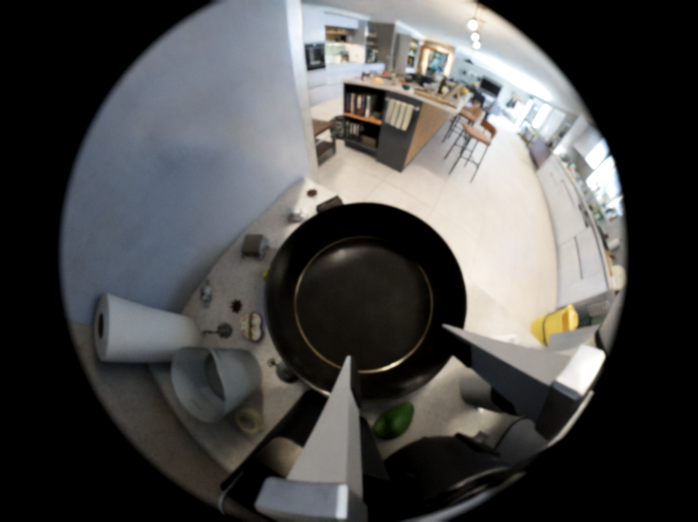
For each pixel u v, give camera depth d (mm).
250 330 272
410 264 345
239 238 379
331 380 227
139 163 102
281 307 281
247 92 176
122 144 62
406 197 1601
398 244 360
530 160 2615
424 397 235
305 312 308
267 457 122
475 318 295
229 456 116
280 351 207
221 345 276
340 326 298
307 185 444
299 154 391
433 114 1425
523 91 2810
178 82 76
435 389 240
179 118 118
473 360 59
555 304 1033
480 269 1283
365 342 285
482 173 1895
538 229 1509
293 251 308
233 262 353
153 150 112
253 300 319
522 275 1234
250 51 115
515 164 2251
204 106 138
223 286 330
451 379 245
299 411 147
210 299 303
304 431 110
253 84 172
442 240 277
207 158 205
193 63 71
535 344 239
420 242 327
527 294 1142
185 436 96
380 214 328
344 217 333
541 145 2080
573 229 966
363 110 1378
